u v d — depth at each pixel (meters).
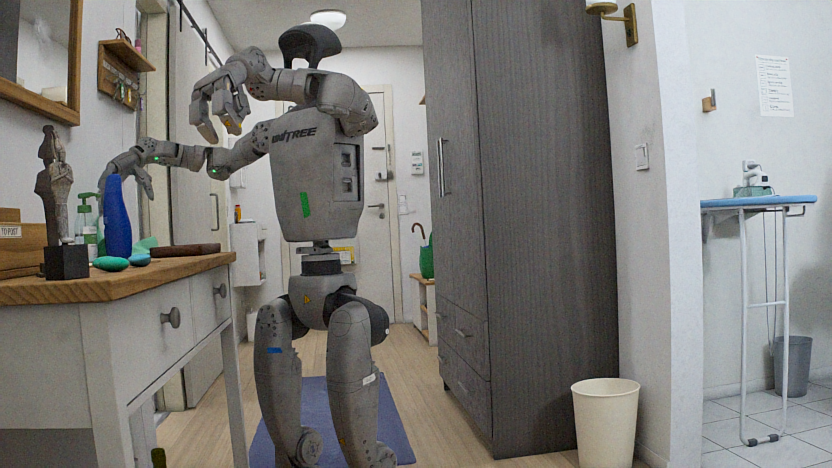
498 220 2.293
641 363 2.198
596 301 2.359
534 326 2.323
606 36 2.312
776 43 2.859
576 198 2.338
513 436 2.321
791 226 2.888
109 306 0.679
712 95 2.720
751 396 2.802
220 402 3.265
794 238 2.893
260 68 1.109
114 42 1.535
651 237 2.089
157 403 3.112
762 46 2.845
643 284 2.164
